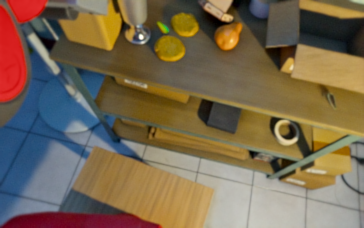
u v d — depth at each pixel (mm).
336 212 1353
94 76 1460
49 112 1338
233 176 1359
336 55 639
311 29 793
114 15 665
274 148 1000
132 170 755
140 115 983
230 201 1305
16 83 196
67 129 1321
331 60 639
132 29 699
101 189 722
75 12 333
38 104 1356
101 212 699
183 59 716
